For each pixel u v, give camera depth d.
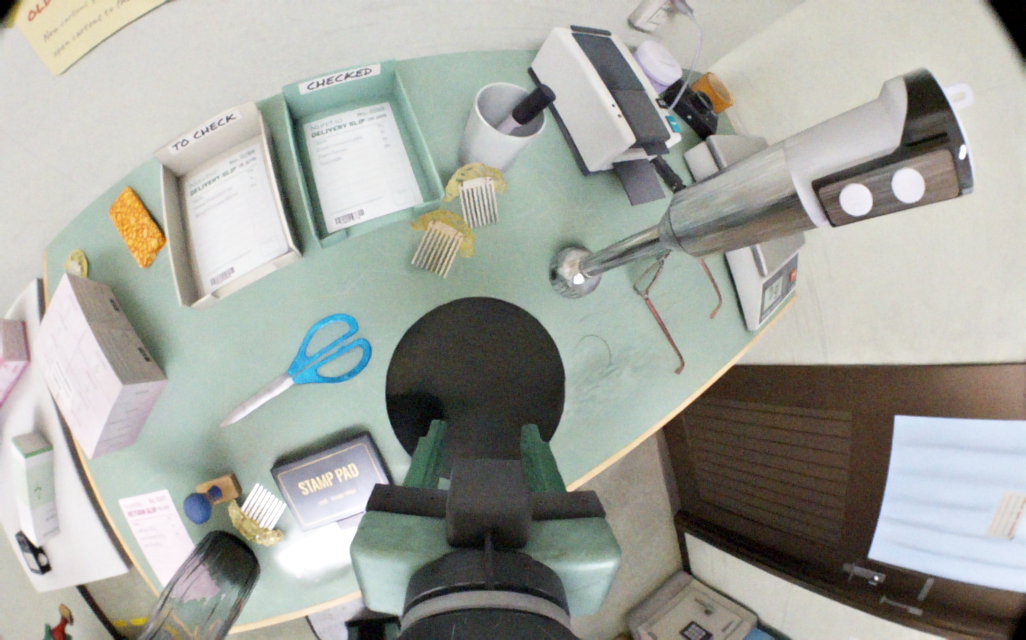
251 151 0.267
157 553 0.203
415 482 0.167
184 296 0.223
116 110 0.129
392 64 0.271
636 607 1.380
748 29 0.371
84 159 0.133
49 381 0.115
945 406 0.280
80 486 0.162
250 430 0.268
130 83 0.119
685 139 0.485
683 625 1.106
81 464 0.177
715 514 1.229
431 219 0.332
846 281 0.478
